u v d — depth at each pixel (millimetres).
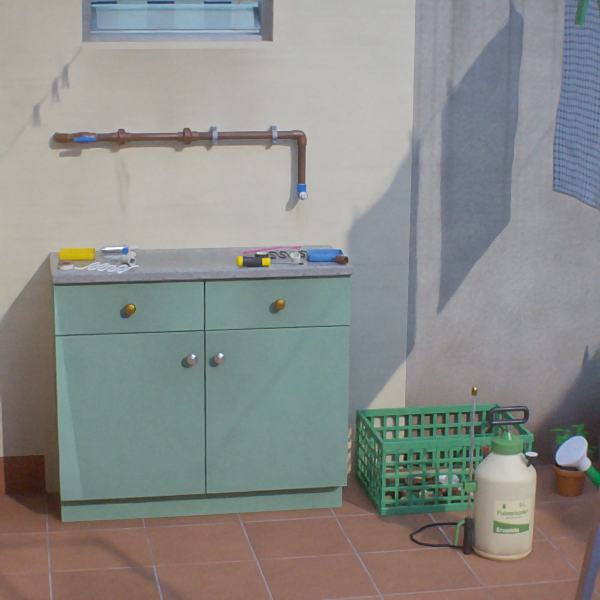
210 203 4557
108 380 4279
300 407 4411
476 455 4518
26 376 4566
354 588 3961
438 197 4695
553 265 4822
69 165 4447
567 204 4785
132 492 4369
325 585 3979
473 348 4833
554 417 4946
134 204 4512
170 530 4362
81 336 4235
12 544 4228
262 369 4362
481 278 4784
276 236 4621
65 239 4495
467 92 4636
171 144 4493
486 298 4802
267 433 4410
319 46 4513
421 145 4646
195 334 4299
